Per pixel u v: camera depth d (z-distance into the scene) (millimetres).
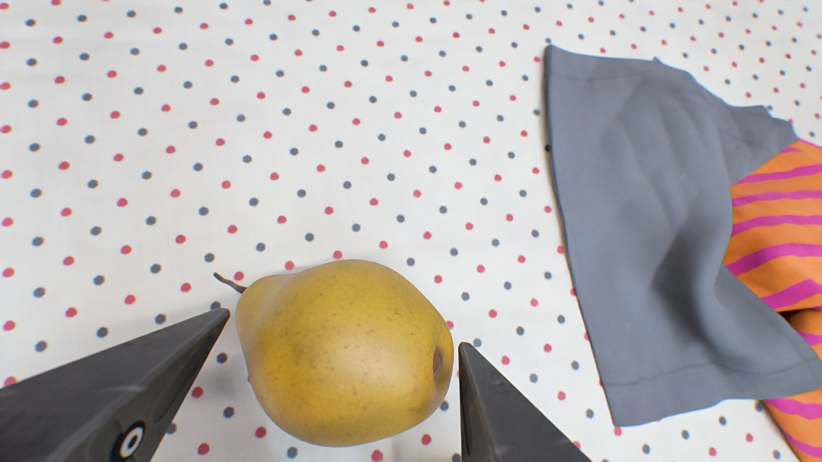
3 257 175
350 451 177
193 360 93
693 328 197
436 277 202
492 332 199
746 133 239
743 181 235
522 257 211
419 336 95
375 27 233
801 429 195
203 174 197
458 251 207
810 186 219
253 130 206
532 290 208
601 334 203
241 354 180
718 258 184
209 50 214
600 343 202
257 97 211
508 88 236
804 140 257
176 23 215
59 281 176
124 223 186
